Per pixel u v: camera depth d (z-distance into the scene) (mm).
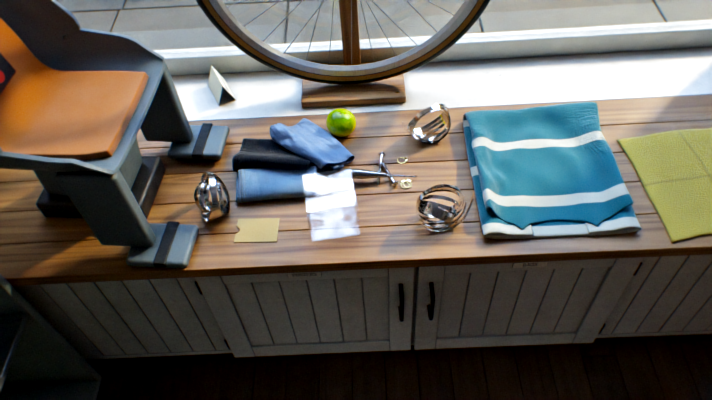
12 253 1229
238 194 1270
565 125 1351
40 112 1137
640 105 1419
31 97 1151
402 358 1622
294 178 1283
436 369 1598
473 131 1329
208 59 1533
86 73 1193
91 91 1163
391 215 1245
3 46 1116
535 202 1236
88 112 1124
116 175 1027
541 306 1384
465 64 1548
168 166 1364
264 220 1250
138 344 1514
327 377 1598
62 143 1072
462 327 1459
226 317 1374
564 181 1260
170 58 1529
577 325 1464
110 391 1603
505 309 1392
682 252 1174
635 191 1256
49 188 1231
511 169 1282
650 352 1602
